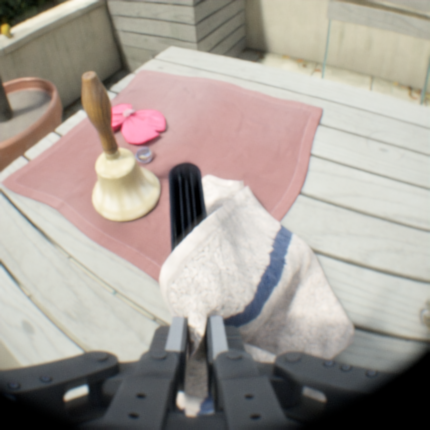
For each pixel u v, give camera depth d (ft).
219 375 0.203
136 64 6.701
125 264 0.910
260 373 0.217
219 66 1.956
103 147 0.997
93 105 0.878
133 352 0.647
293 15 6.473
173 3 5.322
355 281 0.744
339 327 0.542
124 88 1.827
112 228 1.030
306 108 1.505
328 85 1.668
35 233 1.014
